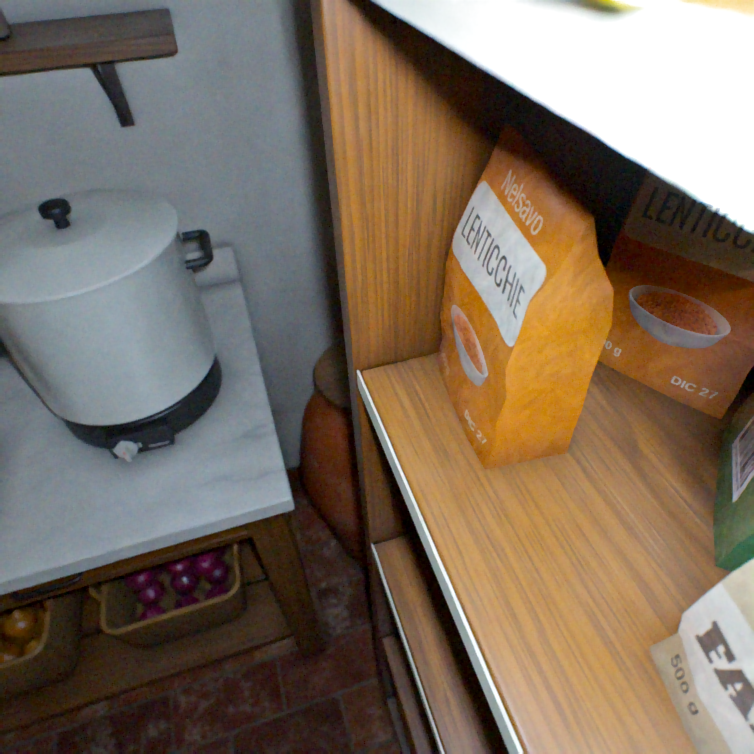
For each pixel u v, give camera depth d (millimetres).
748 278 366
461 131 361
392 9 199
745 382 433
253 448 879
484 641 316
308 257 1273
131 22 796
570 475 398
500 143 355
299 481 1874
